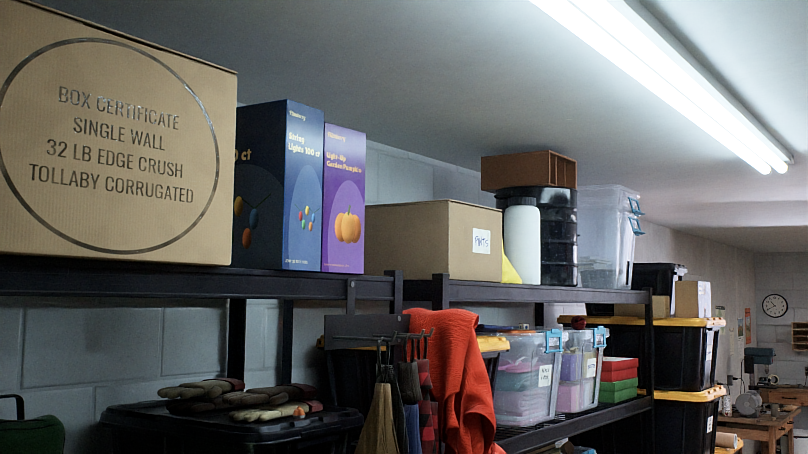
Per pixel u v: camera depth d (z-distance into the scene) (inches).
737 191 170.07
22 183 46.85
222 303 94.73
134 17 69.05
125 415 74.61
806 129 109.48
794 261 357.42
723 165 138.58
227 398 73.18
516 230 112.73
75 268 51.16
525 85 89.09
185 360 89.74
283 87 91.24
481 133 114.80
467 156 133.13
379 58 79.85
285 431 67.45
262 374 99.76
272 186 67.28
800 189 165.97
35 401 74.81
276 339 102.10
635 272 162.24
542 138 117.75
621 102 96.08
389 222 96.77
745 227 248.62
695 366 150.23
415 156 131.23
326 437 71.96
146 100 54.67
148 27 71.56
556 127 110.24
